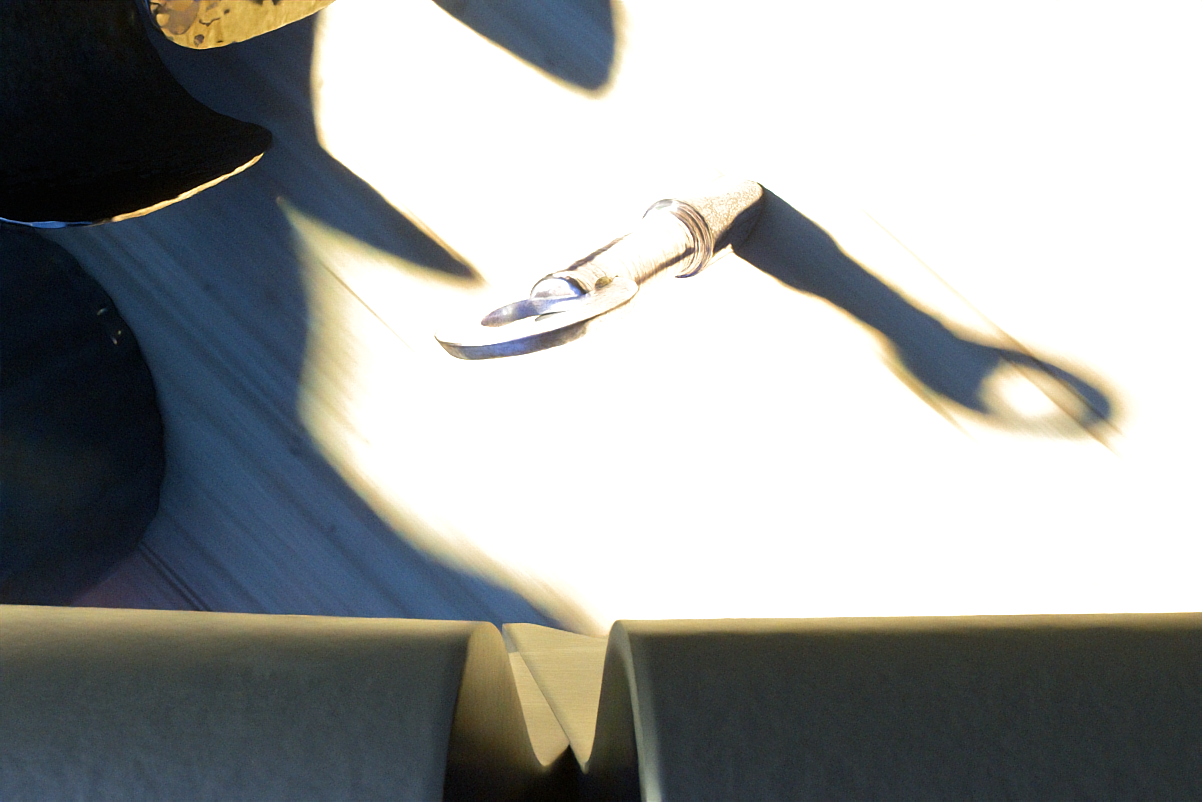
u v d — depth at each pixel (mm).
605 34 328
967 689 69
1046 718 68
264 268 381
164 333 400
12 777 71
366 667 72
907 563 326
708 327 334
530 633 136
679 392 340
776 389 330
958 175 303
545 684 112
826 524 332
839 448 327
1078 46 288
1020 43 292
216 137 371
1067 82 290
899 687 69
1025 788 67
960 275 307
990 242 303
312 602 399
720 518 343
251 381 391
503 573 371
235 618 76
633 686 71
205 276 390
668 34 322
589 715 101
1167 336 293
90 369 393
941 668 70
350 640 73
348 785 69
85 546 396
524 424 359
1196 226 286
